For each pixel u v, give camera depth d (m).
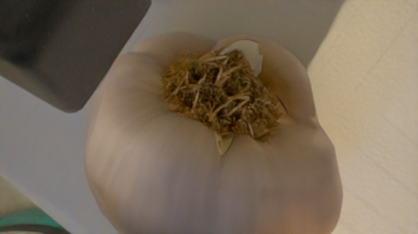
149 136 0.171
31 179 0.235
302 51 0.218
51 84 0.120
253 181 0.168
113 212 0.182
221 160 0.172
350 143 0.218
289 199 0.173
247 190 0.168
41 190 0.235
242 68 0.186
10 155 0.236
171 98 0.180
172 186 0.169
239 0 0.219
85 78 0.127
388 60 0.214
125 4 0.127
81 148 0.231
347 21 0.215
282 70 0.193
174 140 0.169
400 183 0.217
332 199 0.182
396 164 0.217
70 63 0.121
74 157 0.232
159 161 0.169
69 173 0.233
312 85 0.218
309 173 0.175
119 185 0.176
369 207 0.219
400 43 0.213
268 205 0.171
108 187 0.179
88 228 0.234
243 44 0.194
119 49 0.132
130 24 0.131
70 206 0.234
